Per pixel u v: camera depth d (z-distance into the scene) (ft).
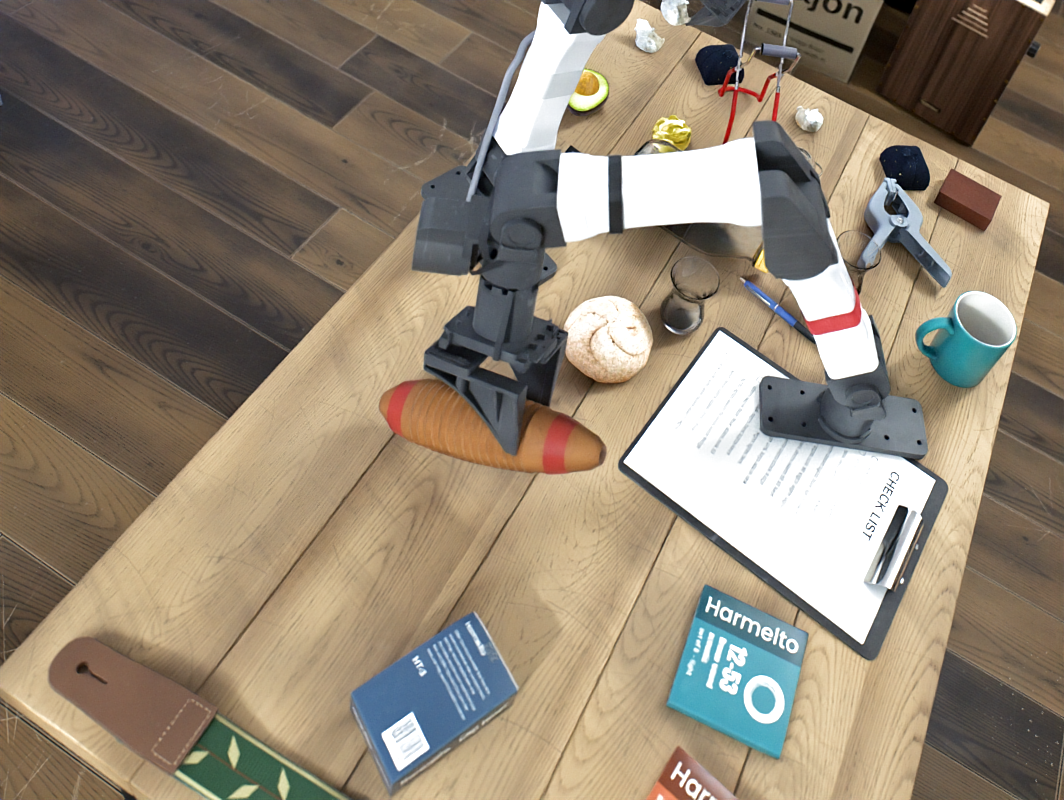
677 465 3.751
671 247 4.488
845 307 3.428
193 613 3.088
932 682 3.415
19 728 4.874
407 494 3.479
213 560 3.203
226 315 6.614
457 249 3.170
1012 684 6.033
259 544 3.265
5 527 5.468
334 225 7.286
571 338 3.924
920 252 4.742
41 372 6.095
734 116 4.818
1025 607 6.387
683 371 4.056
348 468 3.498
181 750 2.804
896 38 10.355
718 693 3.211
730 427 3.909
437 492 3.506
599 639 3.284
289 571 3.233
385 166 7.764
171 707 2.872
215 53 8.205
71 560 5.425
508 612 3.283
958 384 4.266
